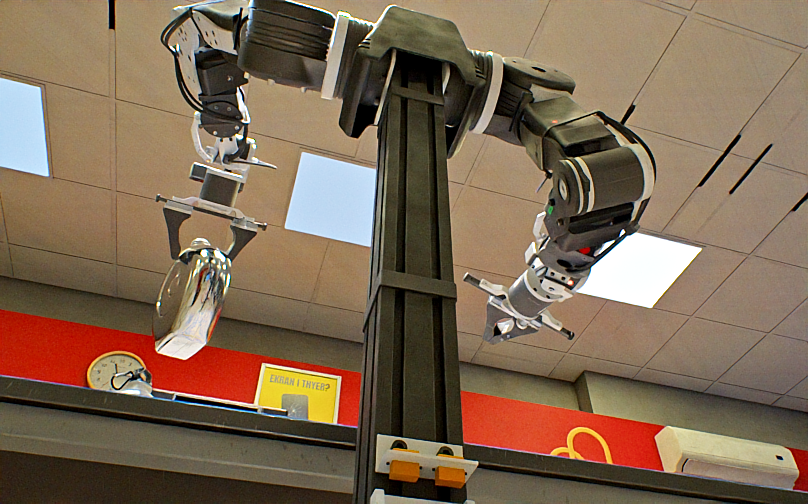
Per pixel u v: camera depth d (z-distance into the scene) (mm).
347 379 3875
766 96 3150
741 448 4158
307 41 748
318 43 762
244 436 637
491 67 790
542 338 4454
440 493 408
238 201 3594
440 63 795
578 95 3141
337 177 3466
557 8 2841
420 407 439
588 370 4716
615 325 4359
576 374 4750
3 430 578
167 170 3444
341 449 657
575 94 3137
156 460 610
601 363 4657
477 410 4003
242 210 3640
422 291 513
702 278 4045
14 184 3506
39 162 3390
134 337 3643
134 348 3596
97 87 3100
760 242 3847
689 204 3623
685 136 3308
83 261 3918
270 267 3959
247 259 3910
